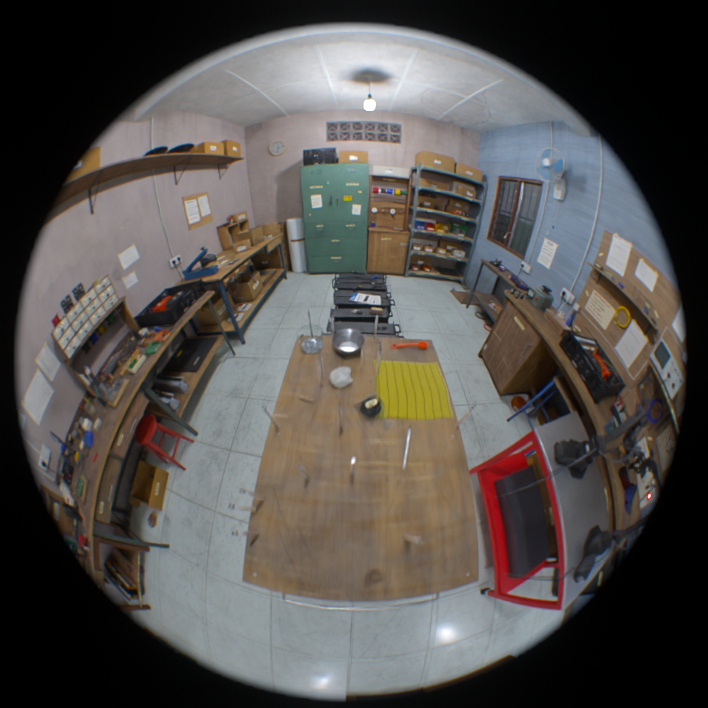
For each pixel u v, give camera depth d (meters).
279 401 0.648
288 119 1.531
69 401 0.366
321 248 3.045
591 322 0.842
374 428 0.585
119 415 0.567
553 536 0.484
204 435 1.333
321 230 2.809
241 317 2.125
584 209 0.530
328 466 0.504
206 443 1.288
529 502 0.681
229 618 0.348
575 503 0.311
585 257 0.761
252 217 2.886
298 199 2.746
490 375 1.791
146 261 1.081
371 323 1.550
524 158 0.917
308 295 2.860
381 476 0.483
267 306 2.677
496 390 1.656
